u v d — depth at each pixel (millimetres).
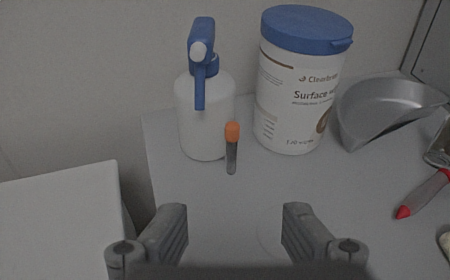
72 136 454
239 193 355
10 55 337
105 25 359
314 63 301
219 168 384
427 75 510
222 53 443
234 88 343
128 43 386
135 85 433
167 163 389
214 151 377
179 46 413
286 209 135
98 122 454
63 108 416
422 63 515
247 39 439
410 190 355
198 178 371
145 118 455
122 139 492
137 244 102
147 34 386
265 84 350
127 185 571
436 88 496
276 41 302
